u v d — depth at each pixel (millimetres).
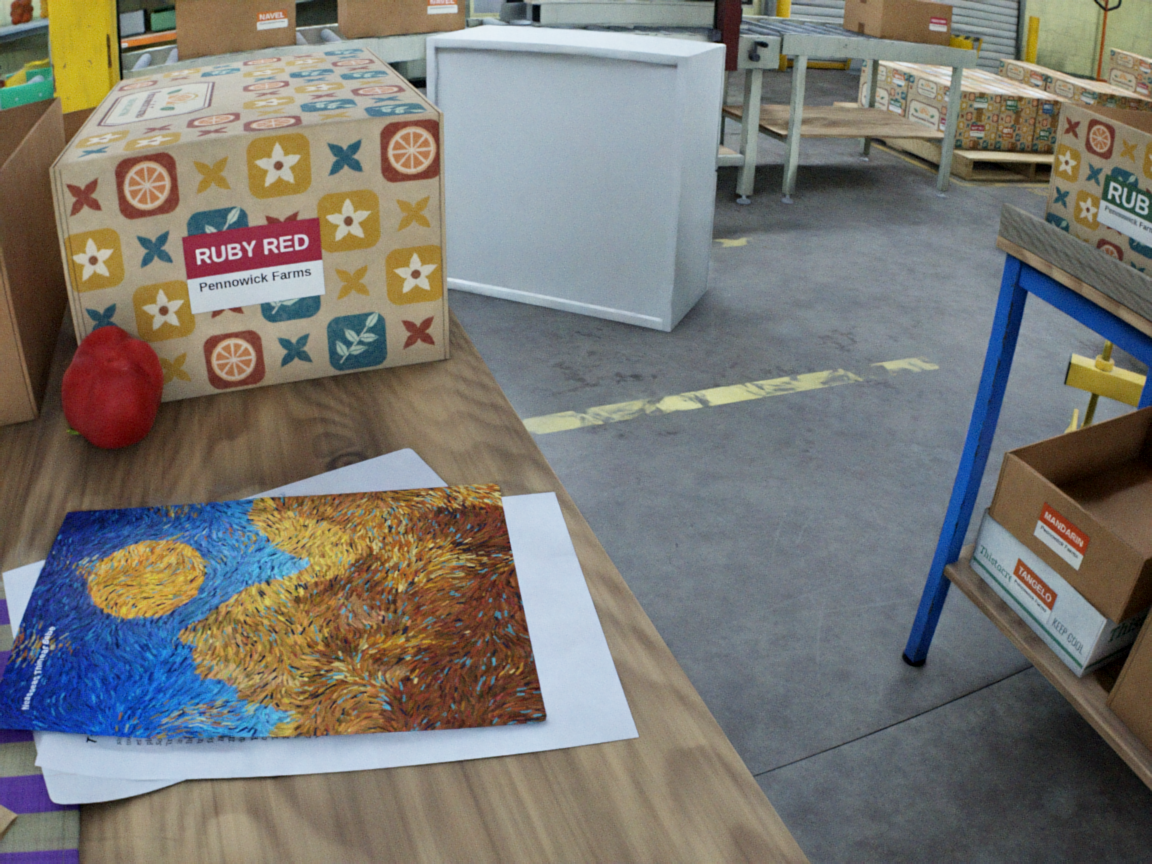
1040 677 1470
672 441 2110
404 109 678
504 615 507
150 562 526
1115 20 7979
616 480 1970
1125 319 970
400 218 696
